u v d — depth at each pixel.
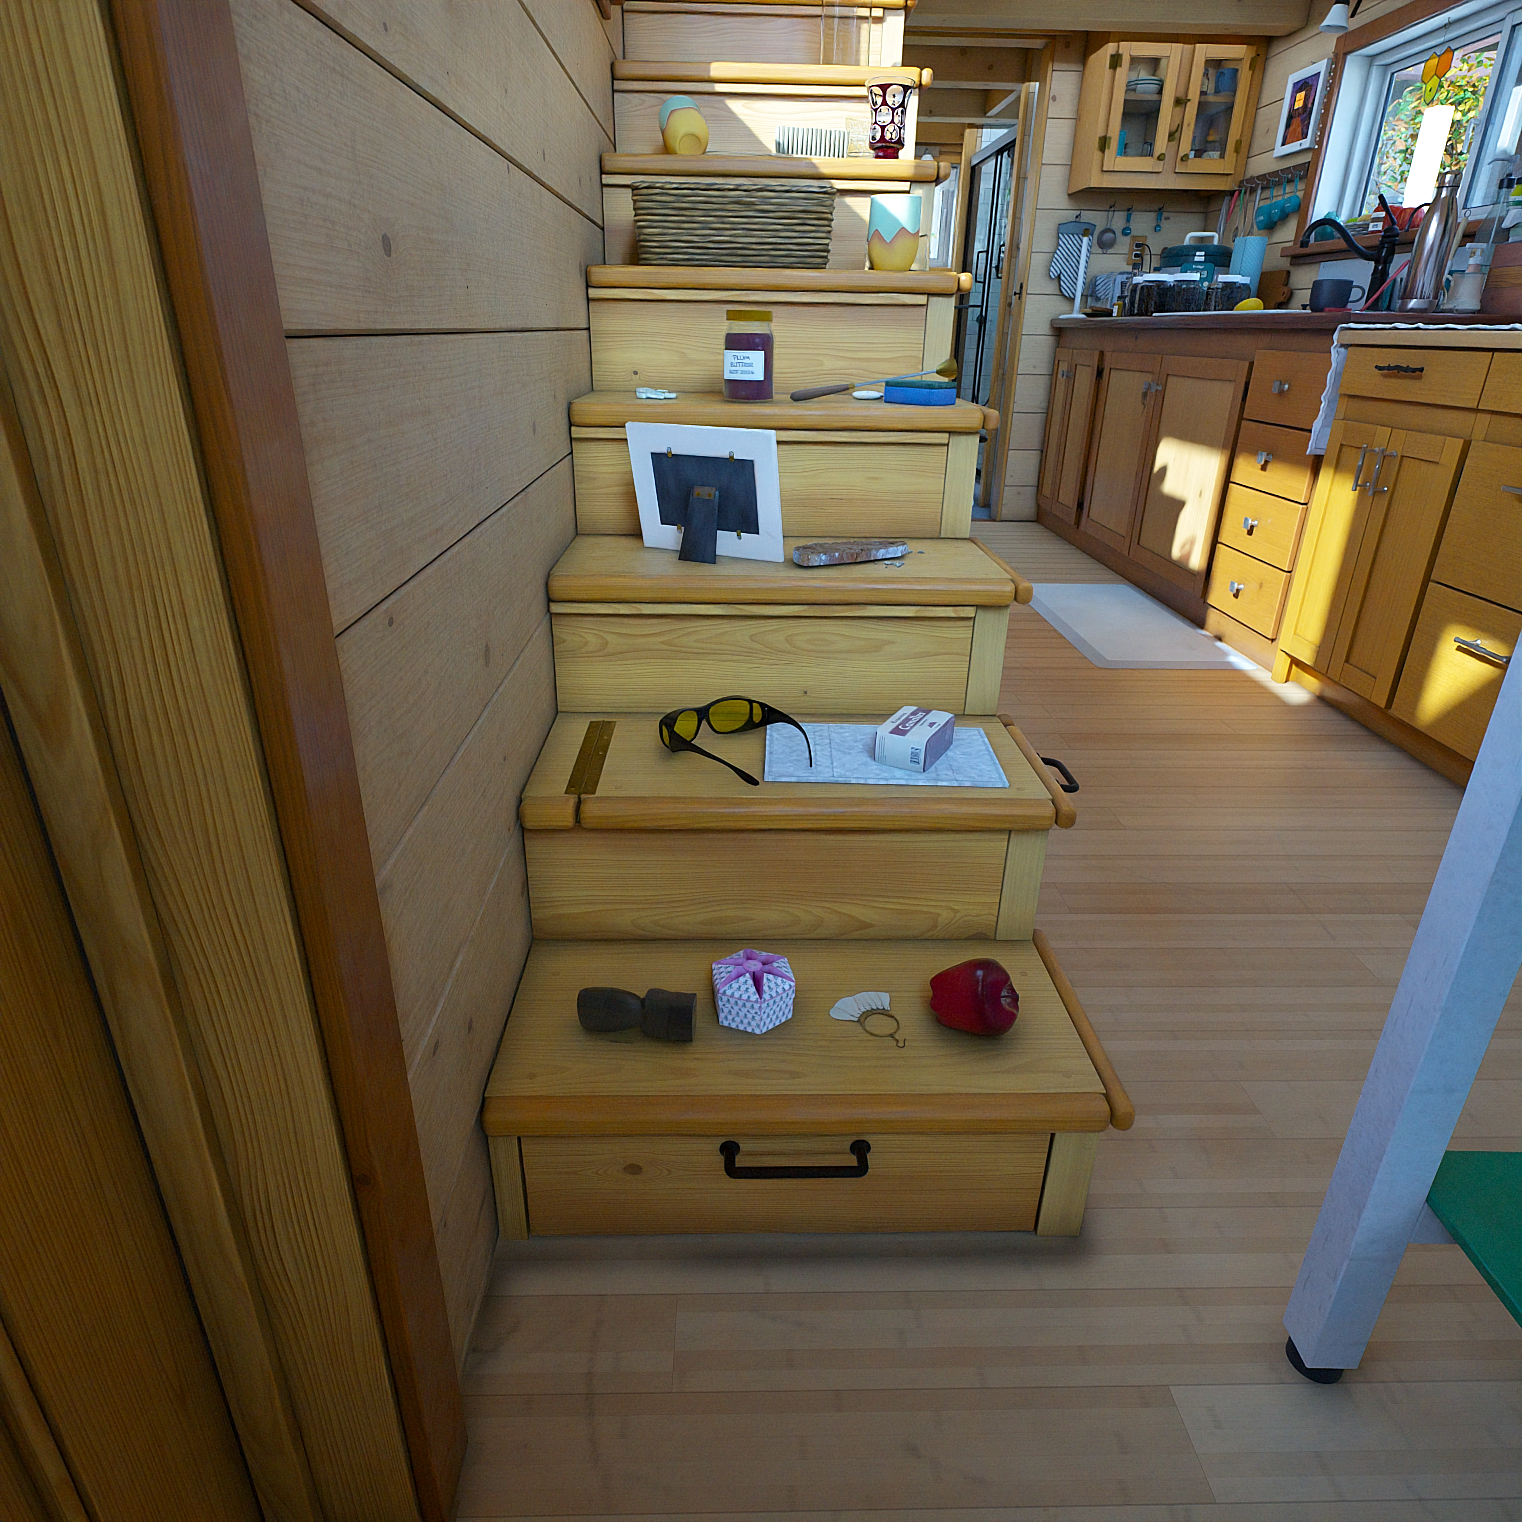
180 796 0.489
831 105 1.923
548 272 1.248
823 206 1.553
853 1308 0.937
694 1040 1.002
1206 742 2.251
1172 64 3.793
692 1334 0.910
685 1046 0.993
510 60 1.028
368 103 0.628
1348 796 1.999
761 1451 0.816
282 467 0.470
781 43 2.094
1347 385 2.317
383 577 0.659
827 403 1.457
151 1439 0.577
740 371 1.408
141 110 0.377
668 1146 0.952
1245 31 3.626
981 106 5.164
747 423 1.401
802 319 1.604
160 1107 0.553
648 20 2.072
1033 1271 0.977
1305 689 2.600
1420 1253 1.004
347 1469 0.711
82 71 0.366
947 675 1.312
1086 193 4.246
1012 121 5.257
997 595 1.246
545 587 1.239
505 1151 0.949
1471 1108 1.194
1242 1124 1.163
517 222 1.066
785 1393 0.861
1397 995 0.755
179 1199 0.582
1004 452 4.677
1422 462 2.076
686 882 1.132
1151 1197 1.063
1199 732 2.307
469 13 0.867
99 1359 0.529
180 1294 0.607
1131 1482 0.799
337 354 0.580
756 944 1.159
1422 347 2.094
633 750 1.207
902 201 1.549
